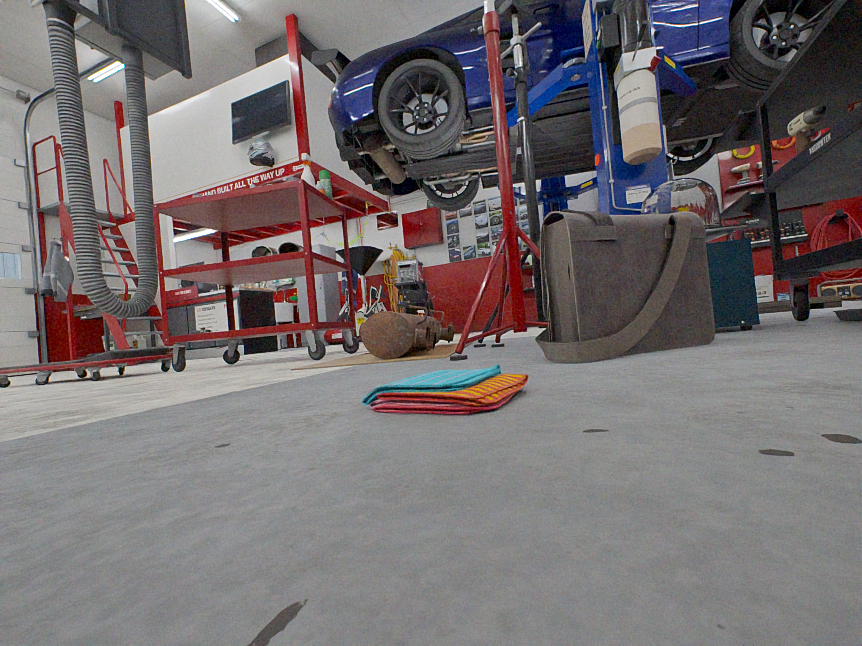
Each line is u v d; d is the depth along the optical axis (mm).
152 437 465
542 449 288
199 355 5427
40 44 5150
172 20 2340
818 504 181
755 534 162
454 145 3528
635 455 260
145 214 2178
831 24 1110
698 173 5005
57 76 1855
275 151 5104
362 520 204
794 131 1456
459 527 187
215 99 5502
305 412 529
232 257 7838
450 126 2967
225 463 329
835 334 908
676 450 262
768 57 2594
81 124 1896
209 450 378
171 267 5909
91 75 5687
